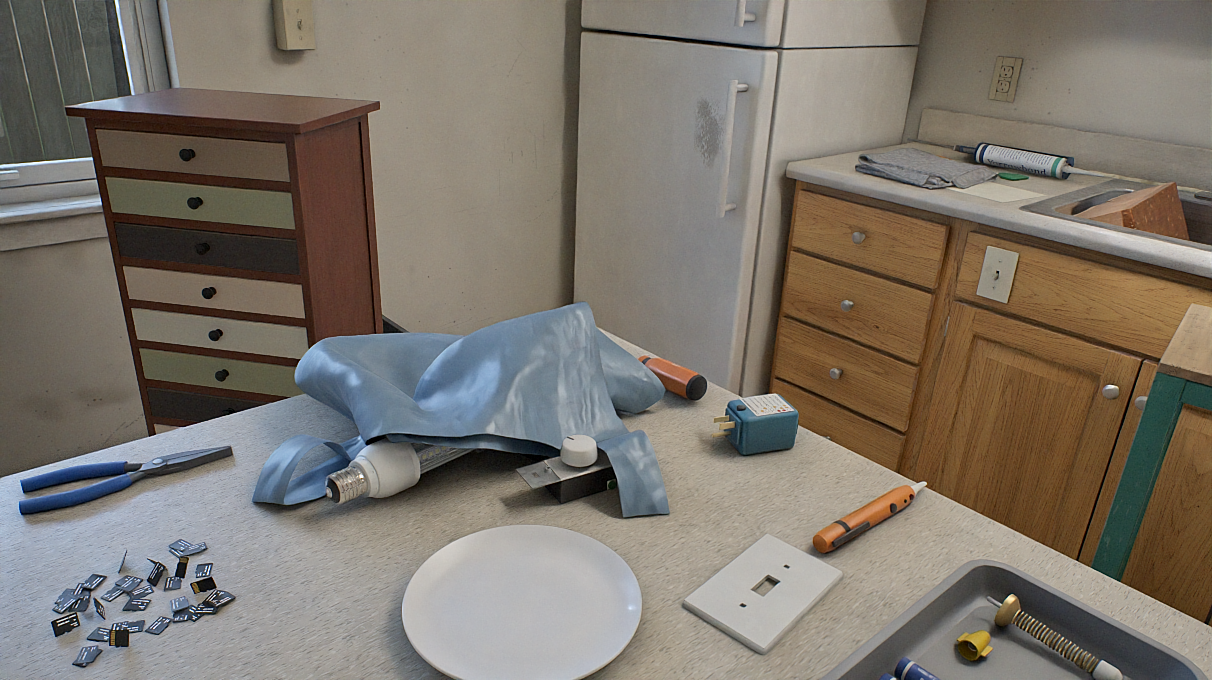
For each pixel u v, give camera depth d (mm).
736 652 558
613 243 2581
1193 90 1979
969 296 1862
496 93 2475
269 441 782
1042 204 1806
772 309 2360
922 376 2020
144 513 672
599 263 2656
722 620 578
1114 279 1628
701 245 2296
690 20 2142
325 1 2069
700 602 594
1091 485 1752
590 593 593
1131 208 1682
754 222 2175
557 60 2579
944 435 1989
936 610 578
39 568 607
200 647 543
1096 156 2151
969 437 1942
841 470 775
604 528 678
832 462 788
